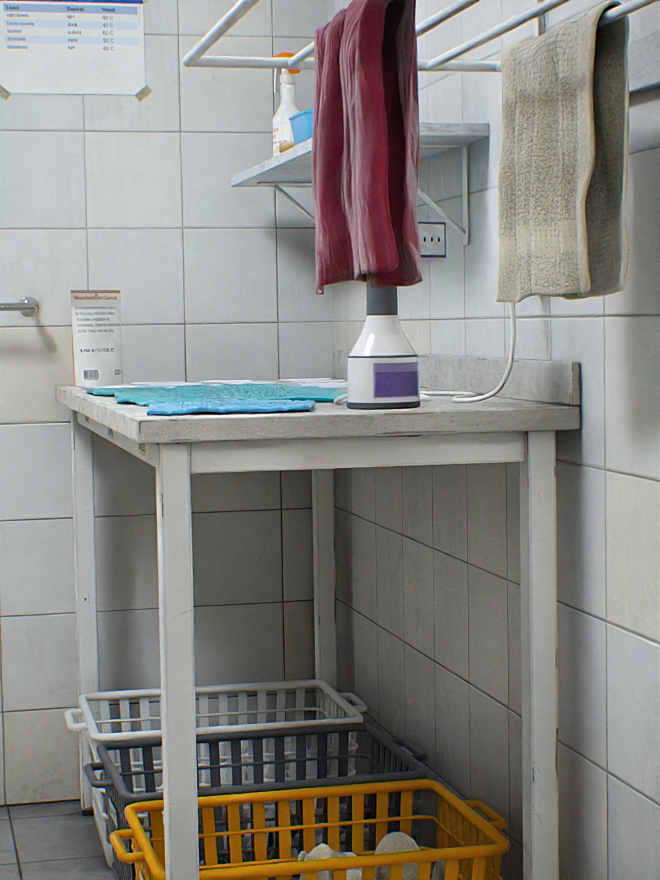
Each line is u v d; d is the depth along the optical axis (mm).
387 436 2345
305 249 3761
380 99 1712
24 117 3610
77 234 3649
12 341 3632
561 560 2469
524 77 2092
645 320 2158
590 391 2342
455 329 2922
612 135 1936
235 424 2266
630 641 2236
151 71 3663
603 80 1938
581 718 2413
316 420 2291
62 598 3688
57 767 3707
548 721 2412
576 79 1951
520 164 2107
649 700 2183
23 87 3604
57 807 3672
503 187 2179
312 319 3773
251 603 3781
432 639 3113
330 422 2295
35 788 3699
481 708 2849
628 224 2200
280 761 3217
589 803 2394
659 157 2103
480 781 2866
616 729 2291
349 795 2873
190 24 3676
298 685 3643
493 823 2614
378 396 2364
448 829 2761
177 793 2299
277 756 3217
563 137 1974
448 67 2234
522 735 2441
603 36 1954
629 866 2263
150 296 3691
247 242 3731
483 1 2726
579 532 2398
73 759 3713
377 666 3500
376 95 1713
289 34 3724
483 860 2484
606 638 2315
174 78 3675
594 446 2335
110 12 3635
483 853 2476
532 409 2358
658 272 2116
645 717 2197
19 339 3635
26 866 3274
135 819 2640
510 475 2672
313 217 3554
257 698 3633
